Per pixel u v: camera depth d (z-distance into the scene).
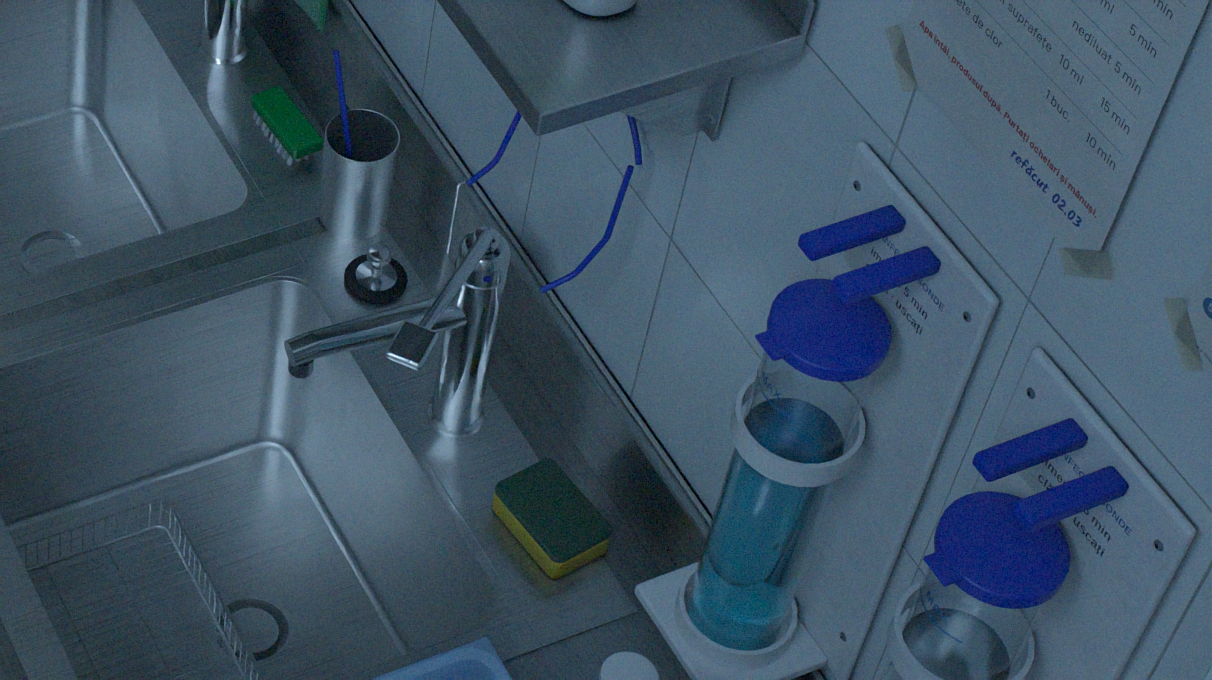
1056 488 1.608
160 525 2.565
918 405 1.814
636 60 1.806
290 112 2.596
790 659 2.030
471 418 2.342
